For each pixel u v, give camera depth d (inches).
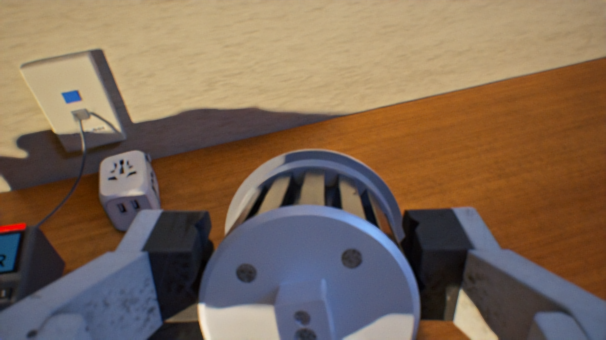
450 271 3.34
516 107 23.32
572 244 17.13
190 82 20.35
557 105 23.20
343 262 3.24
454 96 24.39
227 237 3.30
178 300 3.50
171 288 3.45
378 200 4.55
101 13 17.39
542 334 2.47
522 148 21.10
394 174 20.50
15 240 15.74
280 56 20.66
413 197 19.42
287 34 20.02
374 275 3.24
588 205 18.41
